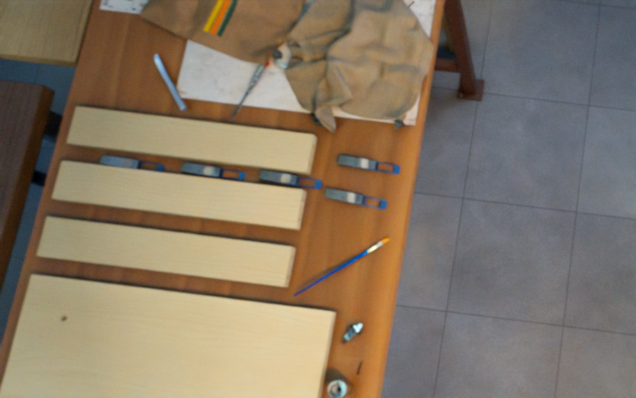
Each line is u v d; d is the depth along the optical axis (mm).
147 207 1026
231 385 977
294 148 1044
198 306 998
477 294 1873
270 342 989
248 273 1008
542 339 1850
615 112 1974
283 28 1094
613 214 1917
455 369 1835
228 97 1076
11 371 980
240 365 983
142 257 1012
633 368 1837
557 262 1890
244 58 1083
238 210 1026
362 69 1067
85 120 1052
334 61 1041
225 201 1028
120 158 1050
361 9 1061
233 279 1006
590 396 1822
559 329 1856
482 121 1967
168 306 998
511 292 1874
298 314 997
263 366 982
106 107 1075
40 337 989
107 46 1094
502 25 2024
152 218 1041
